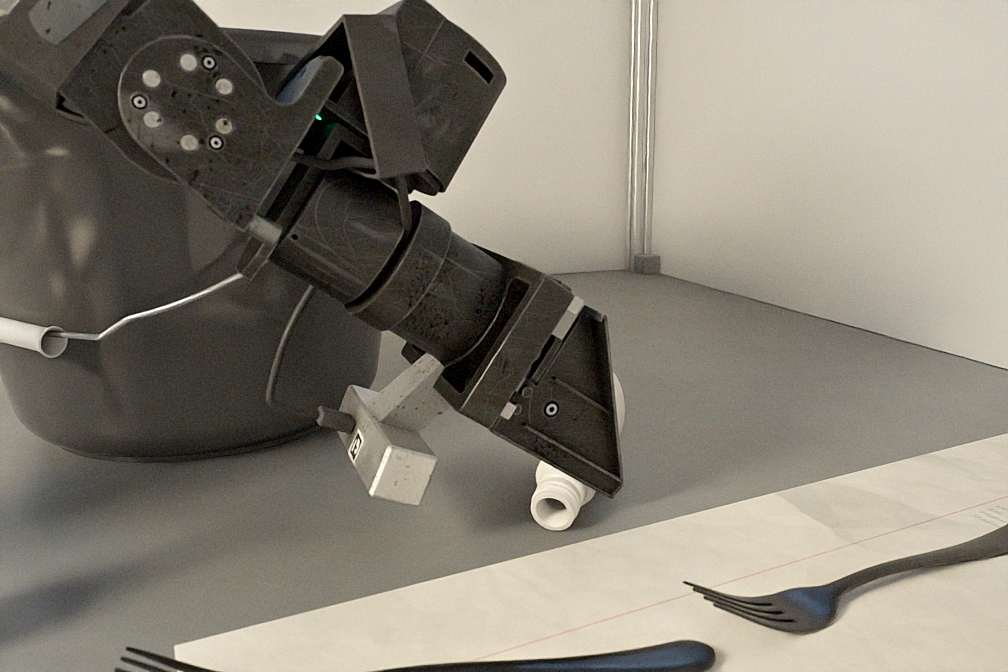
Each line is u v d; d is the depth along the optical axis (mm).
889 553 362
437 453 491
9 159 400
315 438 521
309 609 326
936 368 658
